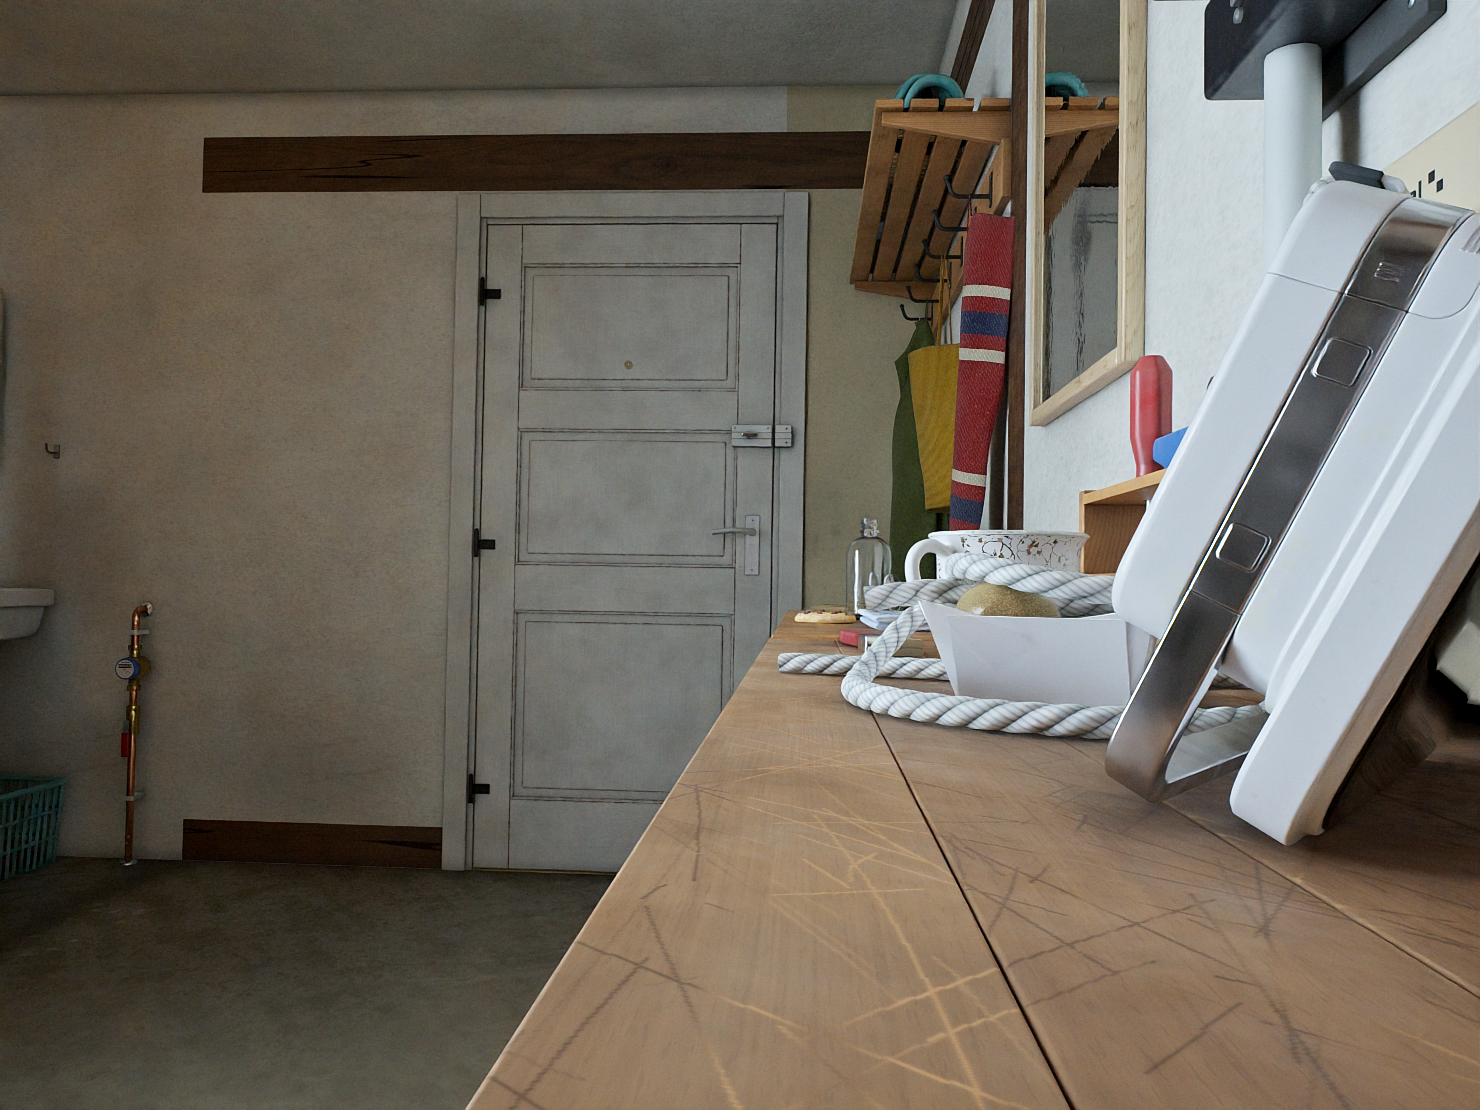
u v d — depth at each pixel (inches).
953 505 80.80
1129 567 8.45
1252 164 35.67
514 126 131.66
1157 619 8.41
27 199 135.41
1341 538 7.50
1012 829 8.51
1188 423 41.30
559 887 123.03
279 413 132.58
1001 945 5.76
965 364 80.44
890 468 127.64
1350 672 7.27
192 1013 86.15
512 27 116.91
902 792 9.95
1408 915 6.42
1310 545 7.62
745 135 129.75
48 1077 74.87
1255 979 5.32
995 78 86.27
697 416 129.27
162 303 133.92
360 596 131.32
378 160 132.58
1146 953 5.67
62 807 131.09
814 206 129.05
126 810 130.04
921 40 118.20
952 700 14.34
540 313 131.05
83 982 92.24
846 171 128.85
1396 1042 4.60
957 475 80.38
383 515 131.41
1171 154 43.73
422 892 120.17
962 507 79.82
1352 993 5.16
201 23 117.20
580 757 129.30
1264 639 7.80
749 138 129.71
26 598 123.98
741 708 16.32
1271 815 7.67
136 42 121.66
